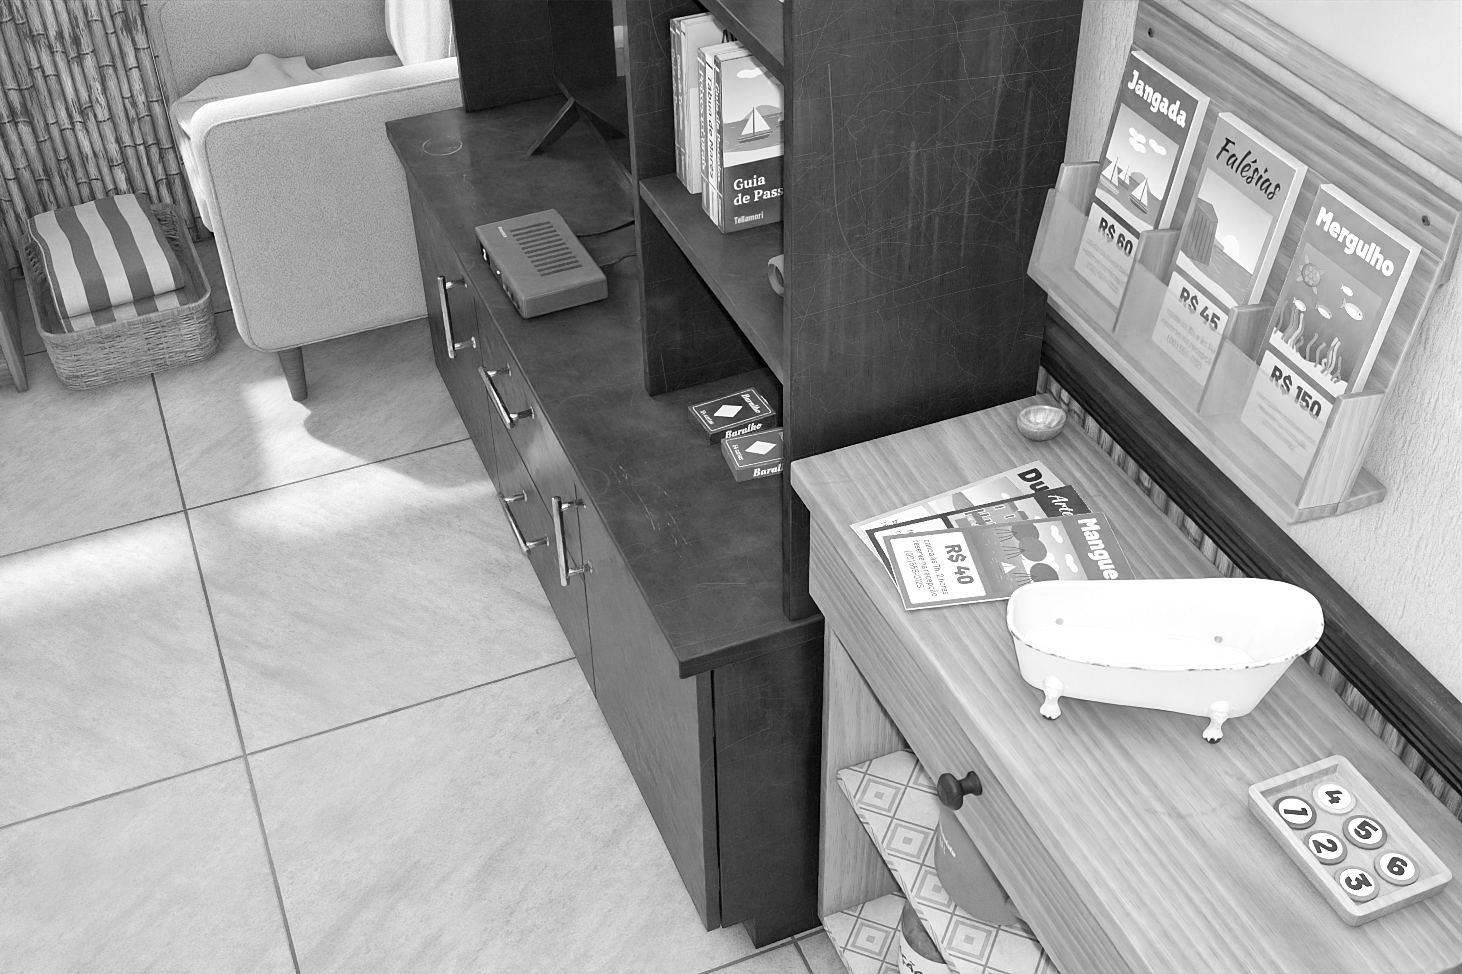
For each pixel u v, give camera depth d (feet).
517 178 8.413
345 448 9.719
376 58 10.513
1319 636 4.164
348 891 7.267
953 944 5.657
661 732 6.625
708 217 6.071
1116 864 4.073
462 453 9.663
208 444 9.773
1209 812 4.192
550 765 7.807
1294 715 4.441
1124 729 4.413
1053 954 4.522
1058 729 4.418
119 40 10.567
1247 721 4.427
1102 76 4.965
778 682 6.029
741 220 5.972
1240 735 4.390
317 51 10.545
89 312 10.124
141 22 10.554
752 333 5.511
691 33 5.811
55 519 9.266
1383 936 3.898
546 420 6.852
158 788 7.741
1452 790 4.277
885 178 4.897
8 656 8.434
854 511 5.127
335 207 9.234
